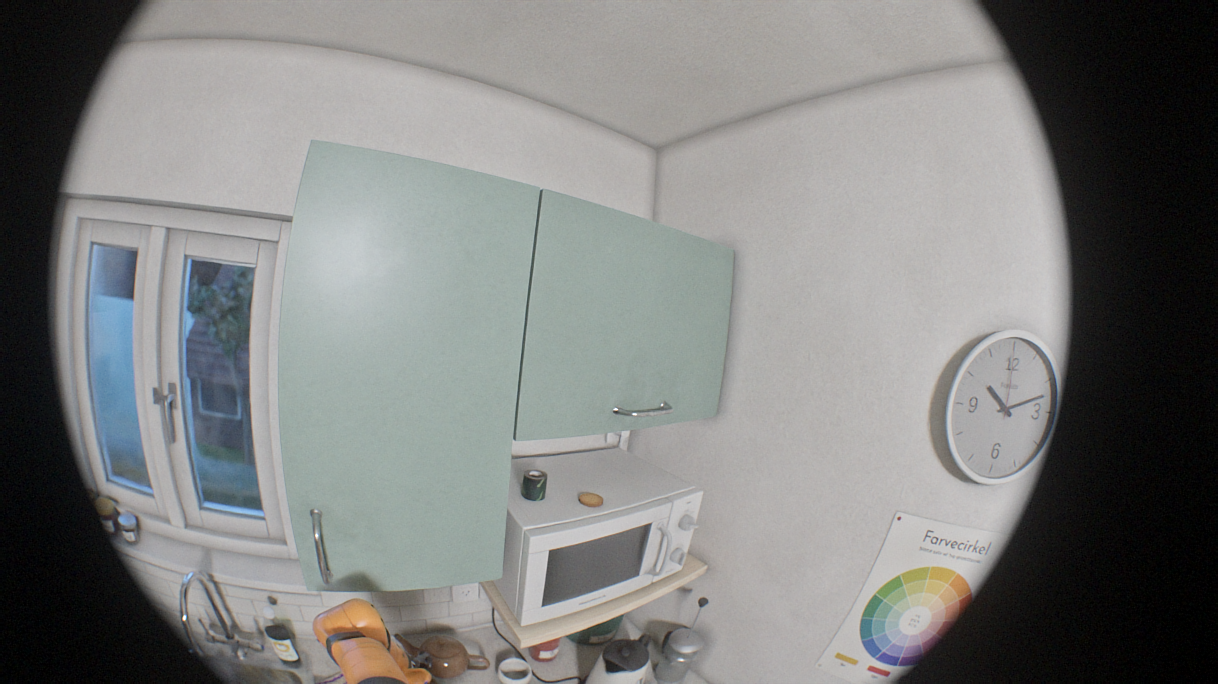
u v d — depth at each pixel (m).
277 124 0.617
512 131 0.911
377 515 0.466
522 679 0.612
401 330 0.494
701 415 0.822
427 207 0.508
